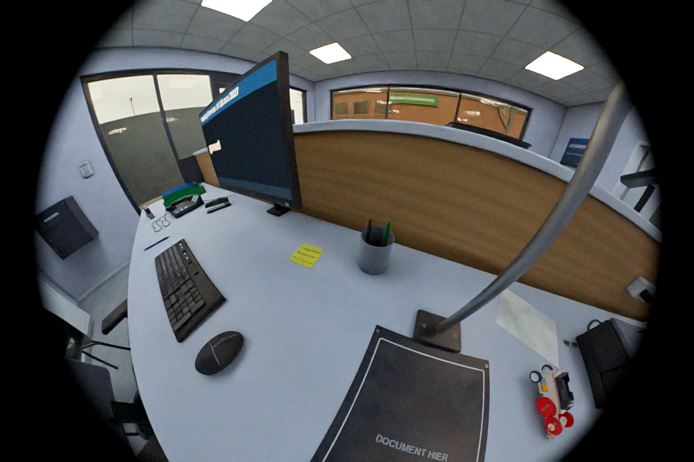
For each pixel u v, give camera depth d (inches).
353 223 20.53
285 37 42.67
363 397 5.59
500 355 6.16
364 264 12.91
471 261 14.67
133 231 36.59
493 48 28.18
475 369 5.91
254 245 16.14
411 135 11.23
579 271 6.63
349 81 101.77
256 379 5.81
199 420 2.79
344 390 5.96
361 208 18.47
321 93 118.42
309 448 3.20
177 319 6.92
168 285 8.93
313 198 21.50
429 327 8.63
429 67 67.33
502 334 7.38
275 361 6.96
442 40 37.33
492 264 13.32
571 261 7.14
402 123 10.68
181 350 5.65
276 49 51.90
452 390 5.23
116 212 27.38
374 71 88.64
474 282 12.12
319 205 21.73
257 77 6.94
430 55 53.18
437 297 11.16
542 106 42.34
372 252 11.51
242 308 9.65
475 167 9.91
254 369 6.28
